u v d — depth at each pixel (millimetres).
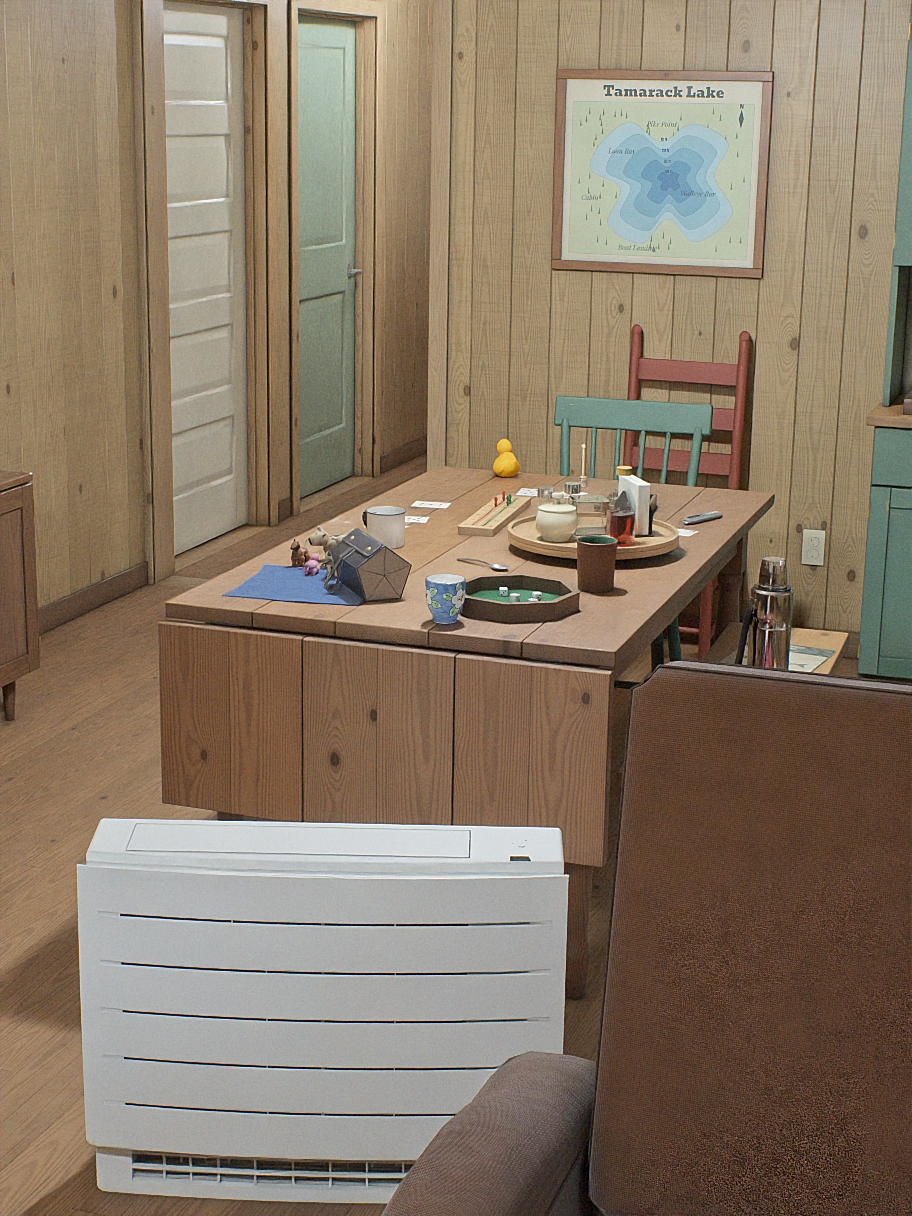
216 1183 3166
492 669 3638
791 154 5985
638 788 2260
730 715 2219
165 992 3019
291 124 7840
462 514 4726
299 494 8278
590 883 3824
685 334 6224
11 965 3992
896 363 5826
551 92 6187
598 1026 3772
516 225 6325
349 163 8690
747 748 2211
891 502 5650
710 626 5899
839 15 5845
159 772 5132
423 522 4628
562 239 6277
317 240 8457
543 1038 3041
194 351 7454
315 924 3024
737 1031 2211
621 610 3868
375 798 3784
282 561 4225
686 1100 2241
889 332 5705
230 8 7448
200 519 7637
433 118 6319
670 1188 2258
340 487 8831
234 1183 3167
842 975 2170
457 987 3006
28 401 6205
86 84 6348
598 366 6344
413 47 9052
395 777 3759
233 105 7552
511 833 3111
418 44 9109
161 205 6835
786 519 6254
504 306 6402
